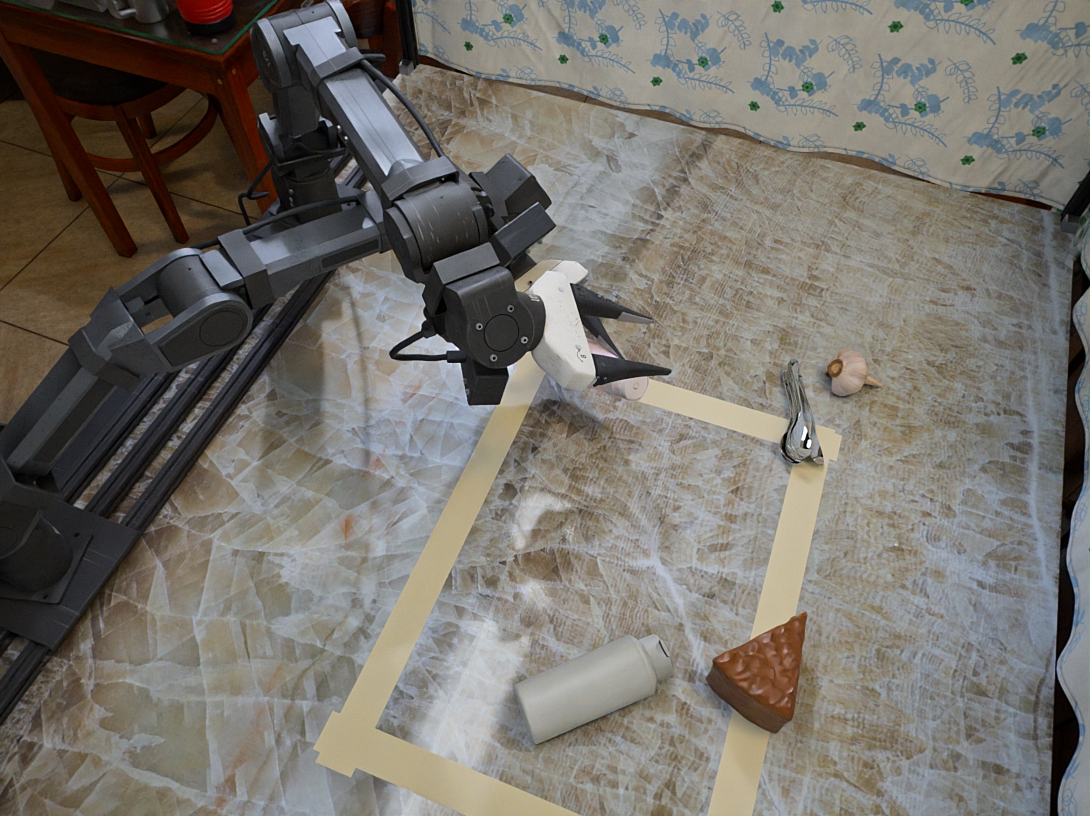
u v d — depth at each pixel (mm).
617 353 943
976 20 1080
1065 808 766
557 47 1354
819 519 947
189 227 2489
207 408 1010
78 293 2339
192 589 900
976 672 849
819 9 1138
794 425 990
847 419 1025
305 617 882
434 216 673
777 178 1278
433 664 854
